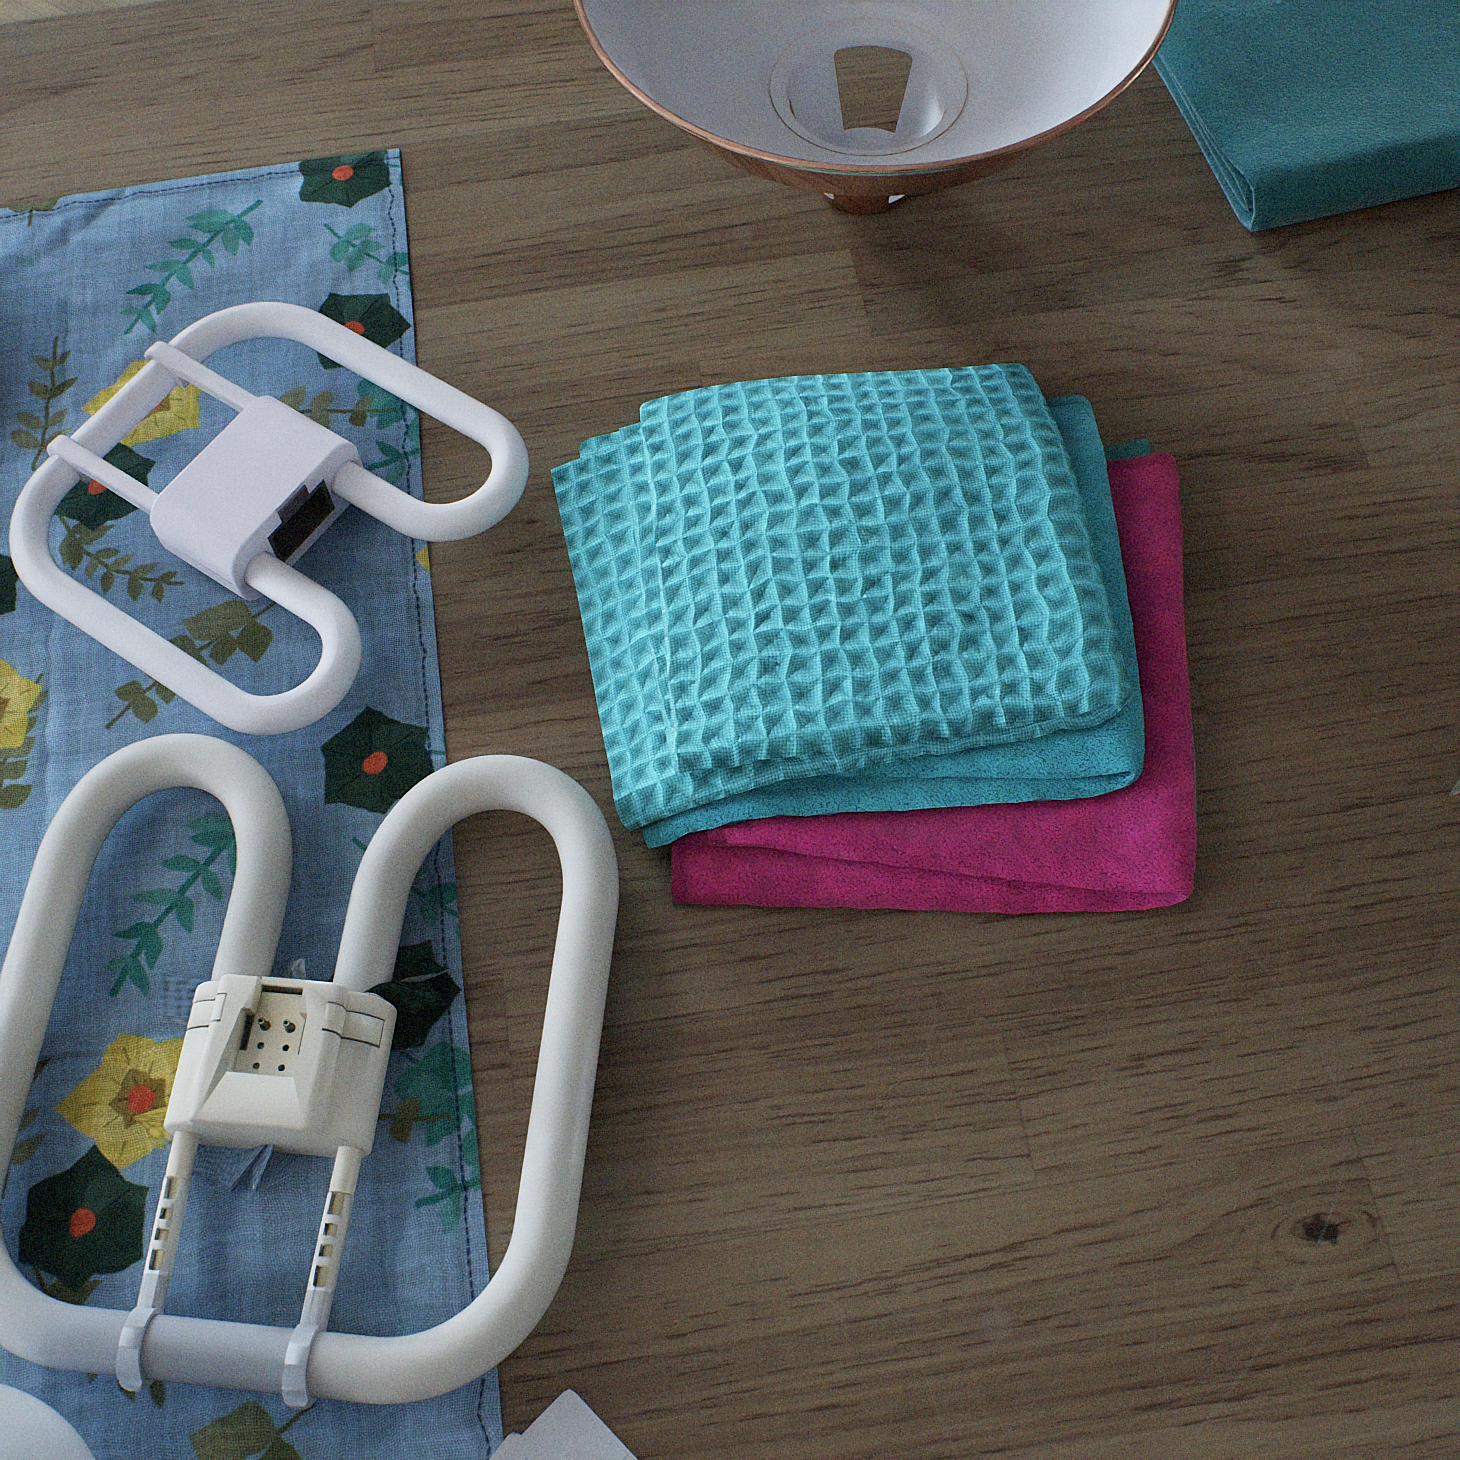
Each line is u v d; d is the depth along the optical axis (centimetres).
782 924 50.9
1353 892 50.6
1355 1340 44.8
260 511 54.9
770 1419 44.5
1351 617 55.0
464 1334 43.8
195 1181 47.7
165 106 67.9
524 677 55.1
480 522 55.8
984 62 60.4
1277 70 65.1
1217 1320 45.2
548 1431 44.4
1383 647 54.4
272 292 63.0
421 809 50.8
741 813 50.6
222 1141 47.6
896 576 52.7
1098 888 50.0
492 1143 48.1
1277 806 52.0
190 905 51.7
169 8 70.7
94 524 58.4
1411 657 54.2
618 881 50.2
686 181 64.9
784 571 52.9
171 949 51.1
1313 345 60.2
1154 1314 45.3
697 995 49.9
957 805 50.8
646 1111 48.4
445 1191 47.5
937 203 63.9
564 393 60.4
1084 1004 49.4
